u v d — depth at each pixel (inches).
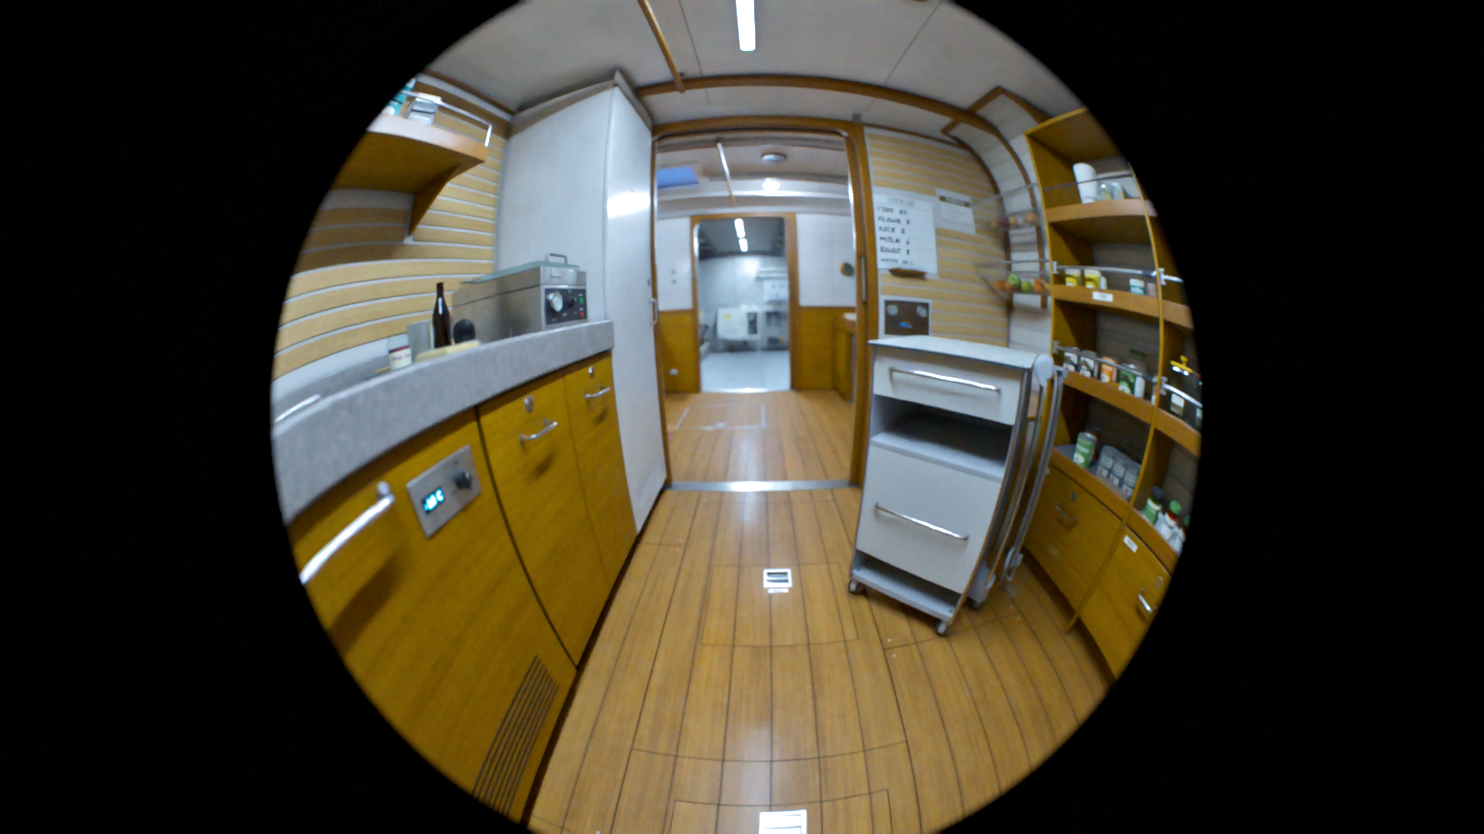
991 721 19.15
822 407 136.11
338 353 17.17
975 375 28.41
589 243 43.78
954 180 55.35
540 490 29.50
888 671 31.71
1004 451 32.80
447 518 16.93
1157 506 15.10
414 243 26.26
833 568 52.20
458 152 19.74
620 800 15.83
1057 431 40.47
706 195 115.94
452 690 11.80
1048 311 48.65
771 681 32.92
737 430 115.20
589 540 38.69
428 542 14.77
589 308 46.48
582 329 37.51
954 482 31.94
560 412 34.06
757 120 54.97
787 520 66.44
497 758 11.60
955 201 56.97
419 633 11.39
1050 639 26.15
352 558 8.08
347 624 5.68
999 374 26.42
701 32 27.38
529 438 26.79
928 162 54.83
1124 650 10.84
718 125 55.74
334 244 12.54
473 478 20.21
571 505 35.29
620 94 37.59
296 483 4.71
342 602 6.05
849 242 141.47
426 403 15.43
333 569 6.29
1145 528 15.76
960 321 64.72
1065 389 38.48
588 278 45.25
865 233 61.46
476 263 39.88
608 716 26.80
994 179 52.40
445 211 30.17
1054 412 23.02
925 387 32.90
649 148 56.44
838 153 76.18
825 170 90.73
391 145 10.94
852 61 33.10
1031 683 21.25
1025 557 42.99
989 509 28.97
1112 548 21.39
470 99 24.07
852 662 34.22
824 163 84.86
